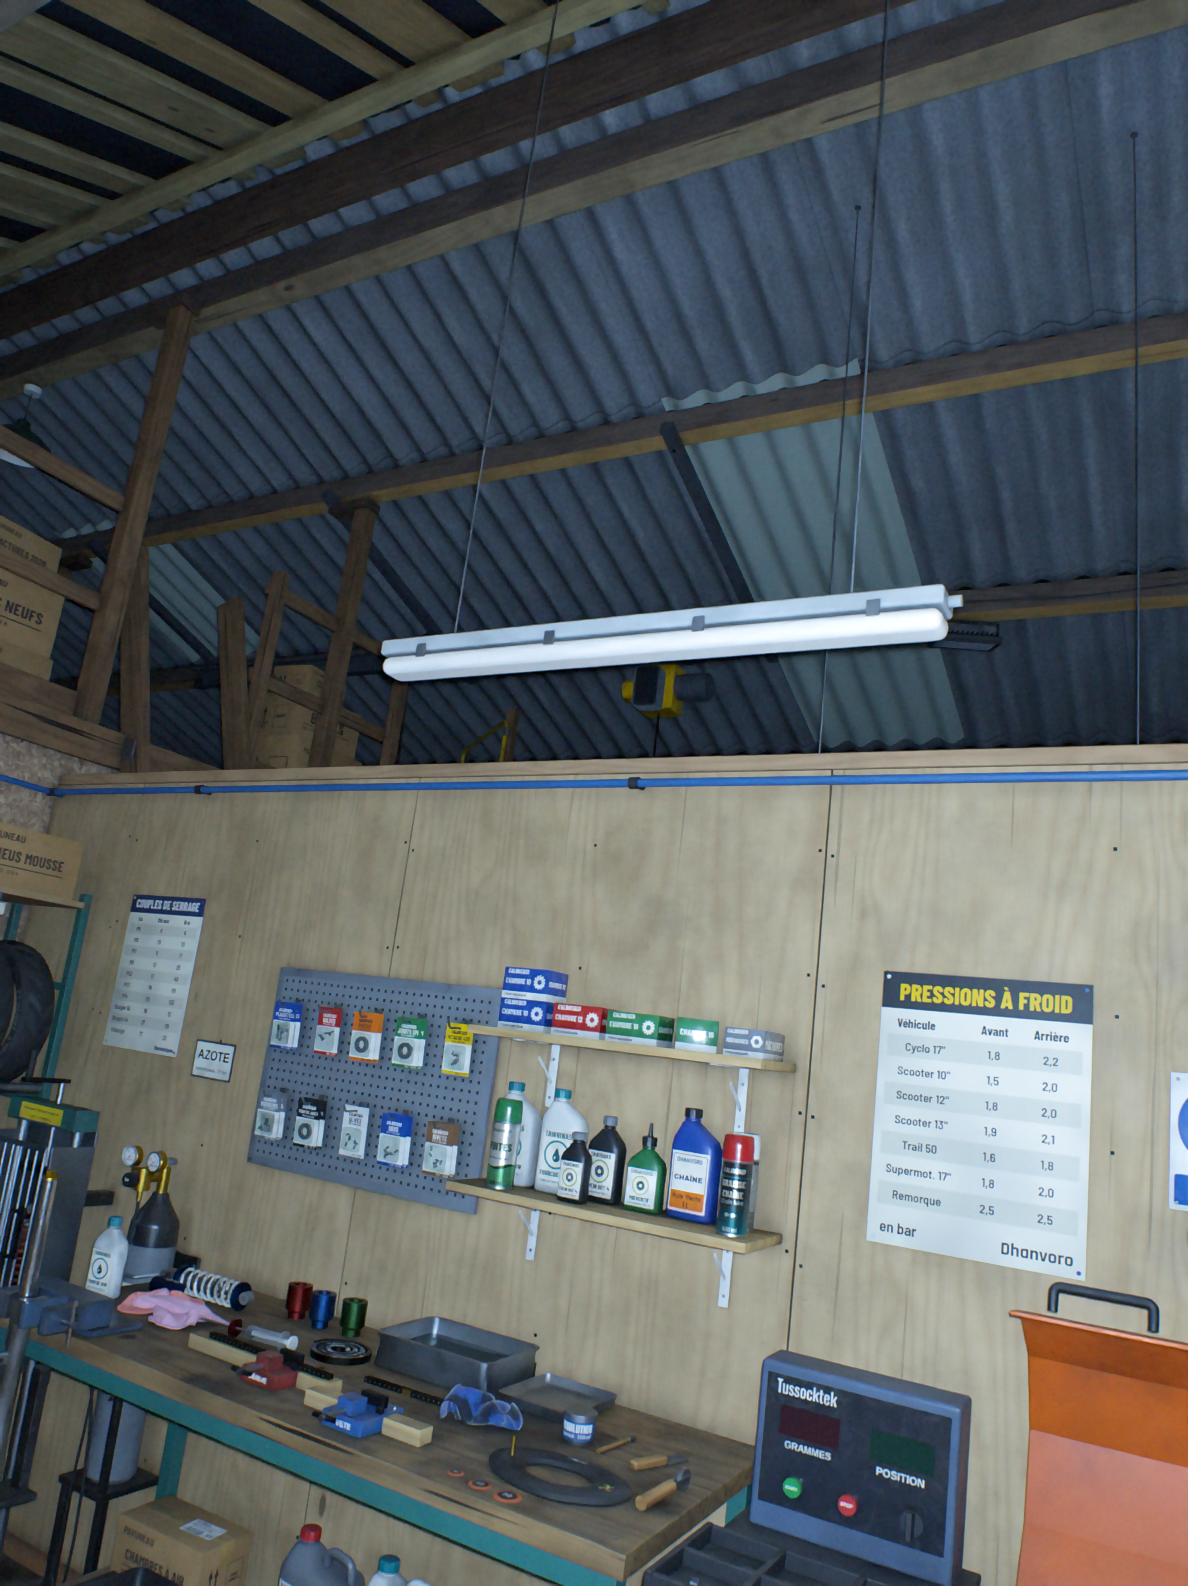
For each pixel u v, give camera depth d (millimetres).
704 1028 2366
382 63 3650
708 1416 2303
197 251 4555
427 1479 1849
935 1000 2291
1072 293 3868
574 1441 2091
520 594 6198
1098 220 3661
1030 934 2233
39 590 4163
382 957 3053
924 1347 2133
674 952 2618
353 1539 2639
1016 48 3024
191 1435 2961
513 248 4406
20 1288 2347
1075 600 4886
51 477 6517
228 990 3316
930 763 2427
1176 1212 1984
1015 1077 2177
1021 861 2278
